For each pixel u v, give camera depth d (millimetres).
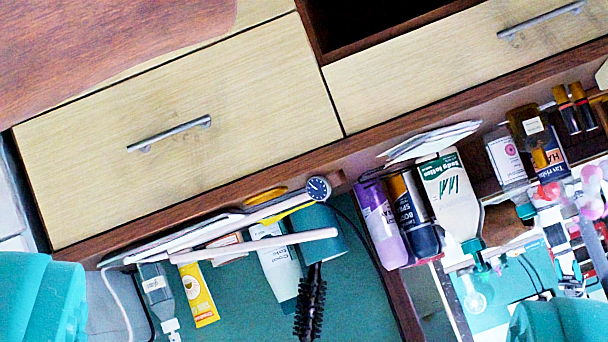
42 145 2005
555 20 1878
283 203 2089
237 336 2383
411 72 1910
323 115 1929
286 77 1944
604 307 143
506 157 2182
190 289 2329
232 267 2394
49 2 444
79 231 1984
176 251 2122
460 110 1878
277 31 1951
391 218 2227
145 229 1950
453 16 1905
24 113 476
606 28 1864
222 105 1958
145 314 2362
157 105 1977
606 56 1855
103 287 2229
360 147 1900
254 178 1926
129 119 1983
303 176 1941
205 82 1966
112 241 1958
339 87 1928
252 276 2386
